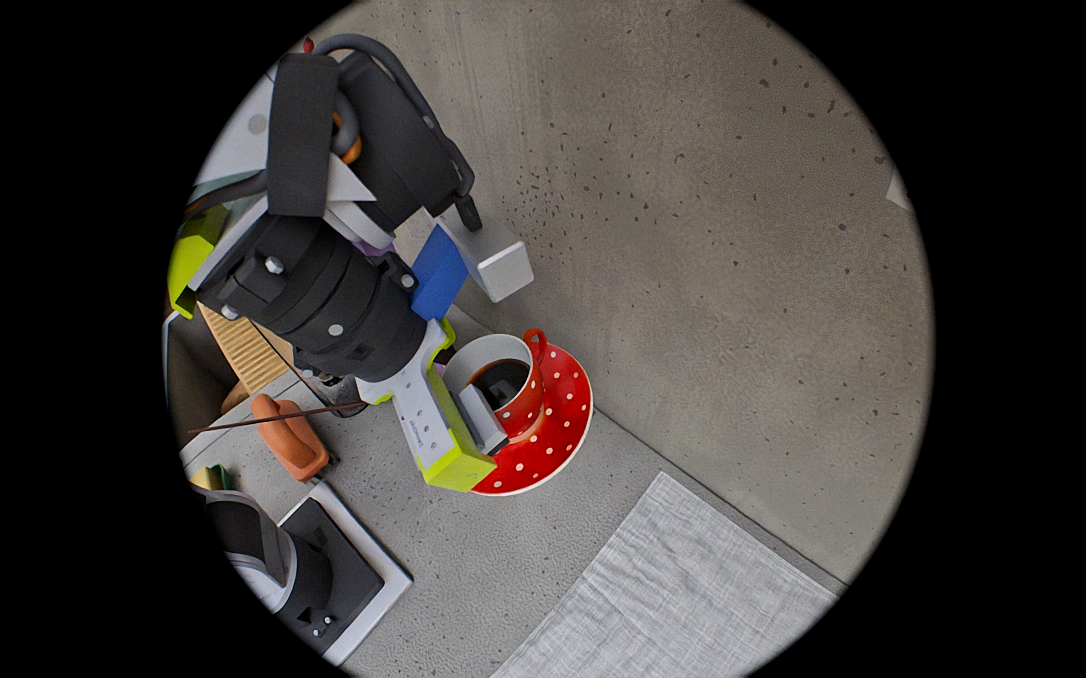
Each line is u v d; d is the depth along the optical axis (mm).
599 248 283
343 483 396
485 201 364
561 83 216
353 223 121
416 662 267
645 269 260
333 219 124
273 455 426
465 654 272
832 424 212
